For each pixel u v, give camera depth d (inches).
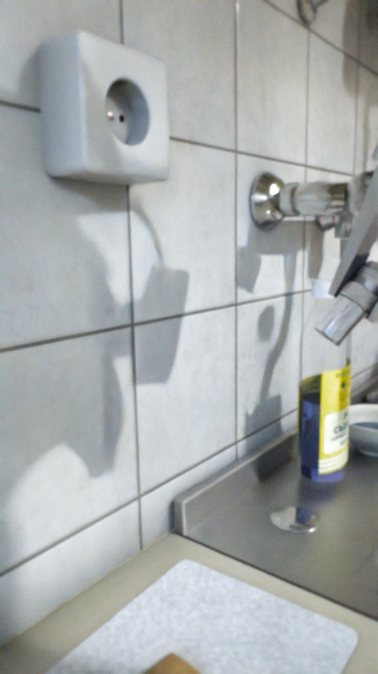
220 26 18.59
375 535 18.75
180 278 18.26
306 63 23.72
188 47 17.38
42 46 12.88
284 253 23.89
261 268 22.45
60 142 12.98
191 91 17.72
